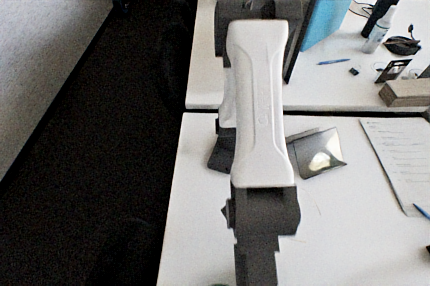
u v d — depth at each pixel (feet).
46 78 5.323
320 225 1.772
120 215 4.152
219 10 0.769
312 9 1.914
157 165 4.760
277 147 0.787
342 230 1.752
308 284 1.545
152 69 2.380
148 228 1.650
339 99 2.459
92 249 3.820
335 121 2.390
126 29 7.824
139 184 4.508
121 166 4.738
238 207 0.771
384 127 2.328
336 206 1.861
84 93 5.983
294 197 0.778
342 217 1.809
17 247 3.826
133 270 1.517
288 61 2.405
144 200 4.320
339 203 1.876
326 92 2.521
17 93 4.585
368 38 2.849
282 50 0.799
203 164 2.075
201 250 1.660
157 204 4.278
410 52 2.949
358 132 2.308
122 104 5.766
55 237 3.923
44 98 5.286
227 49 0.904
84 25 6.682
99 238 3.921
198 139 2.237
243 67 0.788
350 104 2.417
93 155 4.886
